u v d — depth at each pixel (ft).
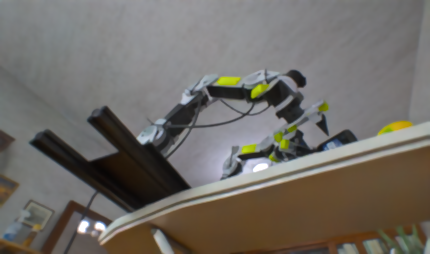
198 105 2.017
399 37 6.304
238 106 8.079
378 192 1.372
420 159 1.148
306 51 6.627
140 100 7.949
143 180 1.665
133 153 1.303
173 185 1.629
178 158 10.154
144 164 1.374
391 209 1.520
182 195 1.549
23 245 5.868
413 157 1.137
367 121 8.488
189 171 10.824
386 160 1.156
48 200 7.034
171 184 1.574
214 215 1.605
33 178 6.854
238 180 1.413
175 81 7.399
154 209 1.648
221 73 7.176
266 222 1.676
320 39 6.375
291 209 1.532
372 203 1.466
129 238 1.939
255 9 5.861
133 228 1.790
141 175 1.621
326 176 1.260
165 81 7.403
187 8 5.865
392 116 8.303
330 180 1.287
